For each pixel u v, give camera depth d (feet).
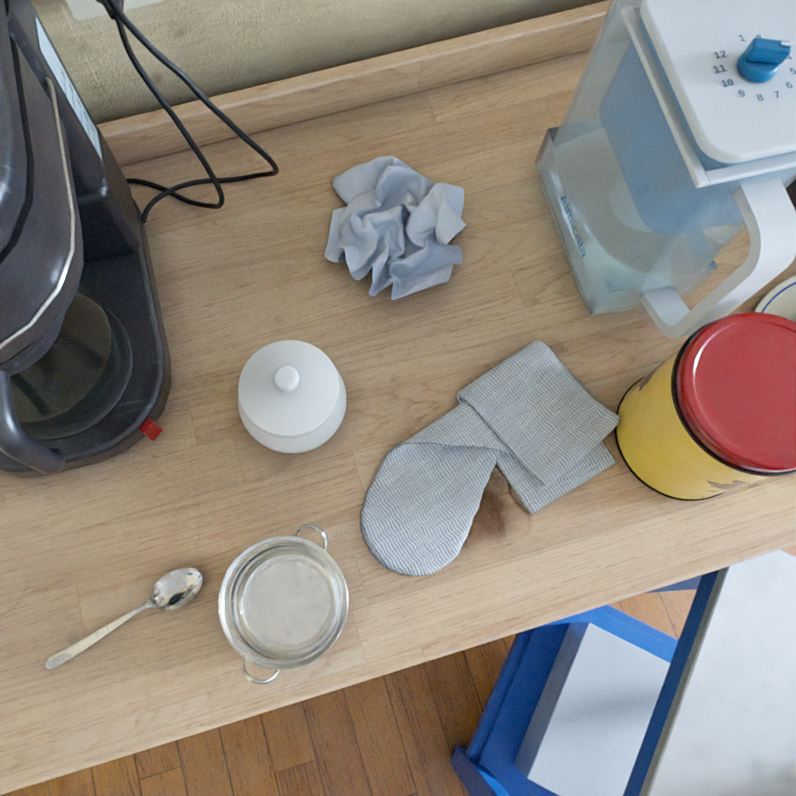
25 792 4.232
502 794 3.175
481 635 1.795
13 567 1.844
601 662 3.675
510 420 1.911
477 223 2.138
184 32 1.974
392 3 2.091
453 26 2.248
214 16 1.953
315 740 4.317
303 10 2.021
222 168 2.194
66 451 1.813
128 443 1.869
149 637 1.793
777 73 1.393
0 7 1.164
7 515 1.883
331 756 4.291
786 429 1.526
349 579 1.835
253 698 1.752
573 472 1.905
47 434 1.812
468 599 1.821
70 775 4.259
